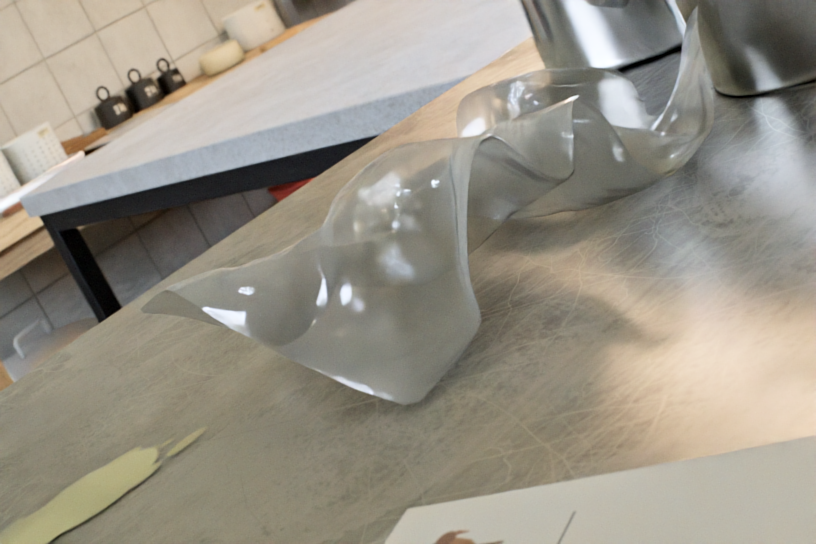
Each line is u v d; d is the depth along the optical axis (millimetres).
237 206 3326
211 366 400
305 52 1865
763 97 396
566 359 286
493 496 242
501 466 254
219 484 310
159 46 3207
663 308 287
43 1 3021
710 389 243
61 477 368
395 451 283
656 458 229
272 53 2077
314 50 1836
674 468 221
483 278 360
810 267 271
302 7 3472
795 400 225
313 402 332
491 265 367
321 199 543
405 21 1666
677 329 274
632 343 278
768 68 391
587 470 237
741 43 391
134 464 348
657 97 451
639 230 339
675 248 316
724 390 240
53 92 3031
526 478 245
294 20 3403
